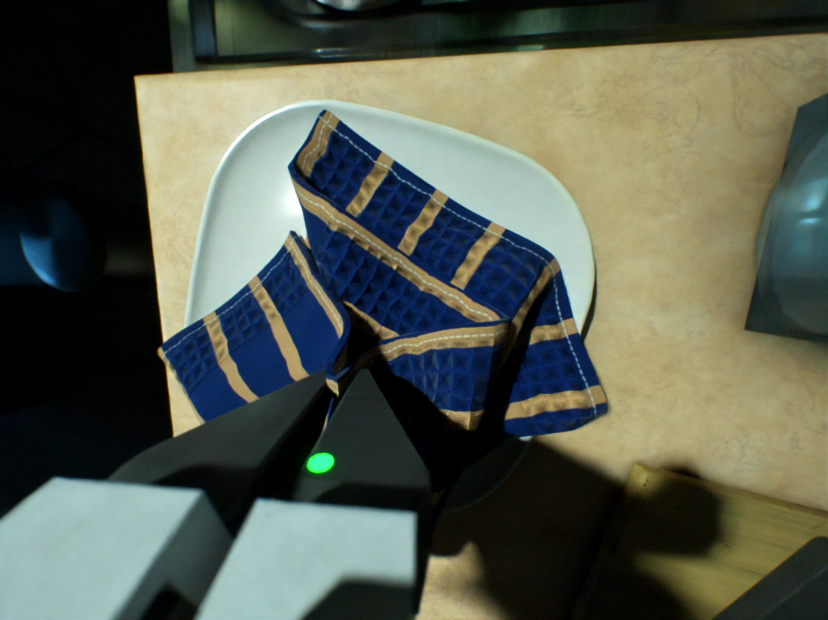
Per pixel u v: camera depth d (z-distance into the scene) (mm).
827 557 121
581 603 152
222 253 139
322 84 132
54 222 703
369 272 113
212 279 142
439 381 102
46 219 706
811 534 127
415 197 122
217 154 144
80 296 1234
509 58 121
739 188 117
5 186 722
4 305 1219
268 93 136
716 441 135
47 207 702
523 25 149
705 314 127
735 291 124
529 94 122
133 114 1070
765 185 116
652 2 140
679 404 134
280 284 133
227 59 169
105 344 1258
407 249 122
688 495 132
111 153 1107
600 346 135
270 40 166
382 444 59
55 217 702
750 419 131
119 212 767
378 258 113
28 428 1400
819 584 122
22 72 1102
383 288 116
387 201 123
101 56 1016
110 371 1278
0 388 1195
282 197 134
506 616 166
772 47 109
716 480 138
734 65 111
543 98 121
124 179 1118
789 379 126
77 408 1338
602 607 147
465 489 141
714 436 135
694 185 119
